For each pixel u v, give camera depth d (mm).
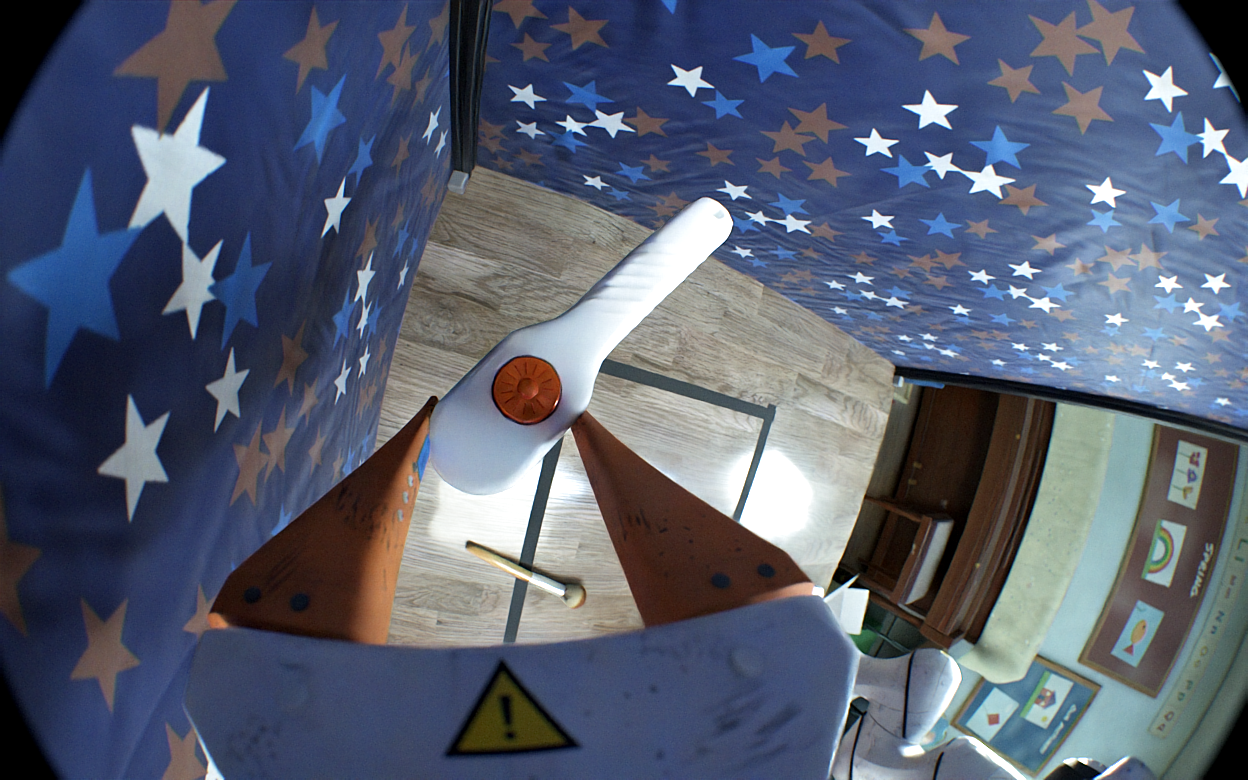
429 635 433
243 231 74
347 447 269
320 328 165
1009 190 149
